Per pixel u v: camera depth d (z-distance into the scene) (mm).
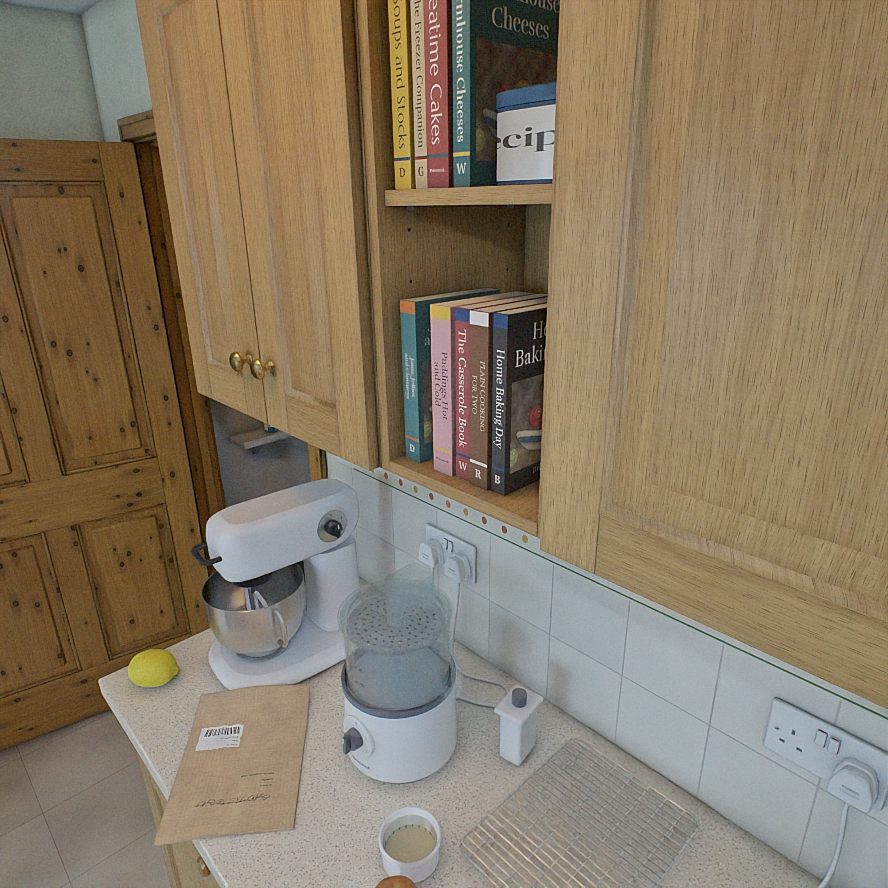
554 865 916
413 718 1006
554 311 587
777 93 414
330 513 1277
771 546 500
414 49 689
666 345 516
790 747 861
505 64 674
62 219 1897
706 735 969
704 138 454
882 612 450
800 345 443
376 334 828
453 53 652
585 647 1108
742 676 897
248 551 1182
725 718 936
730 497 510
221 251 1055
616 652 1059
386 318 815
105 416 2121
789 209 426
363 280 802
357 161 753
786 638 505
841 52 384
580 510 626
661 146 482
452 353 768
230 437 2751
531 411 763
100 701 2394
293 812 998
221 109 928
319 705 1216
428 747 1030
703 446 515
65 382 2027
